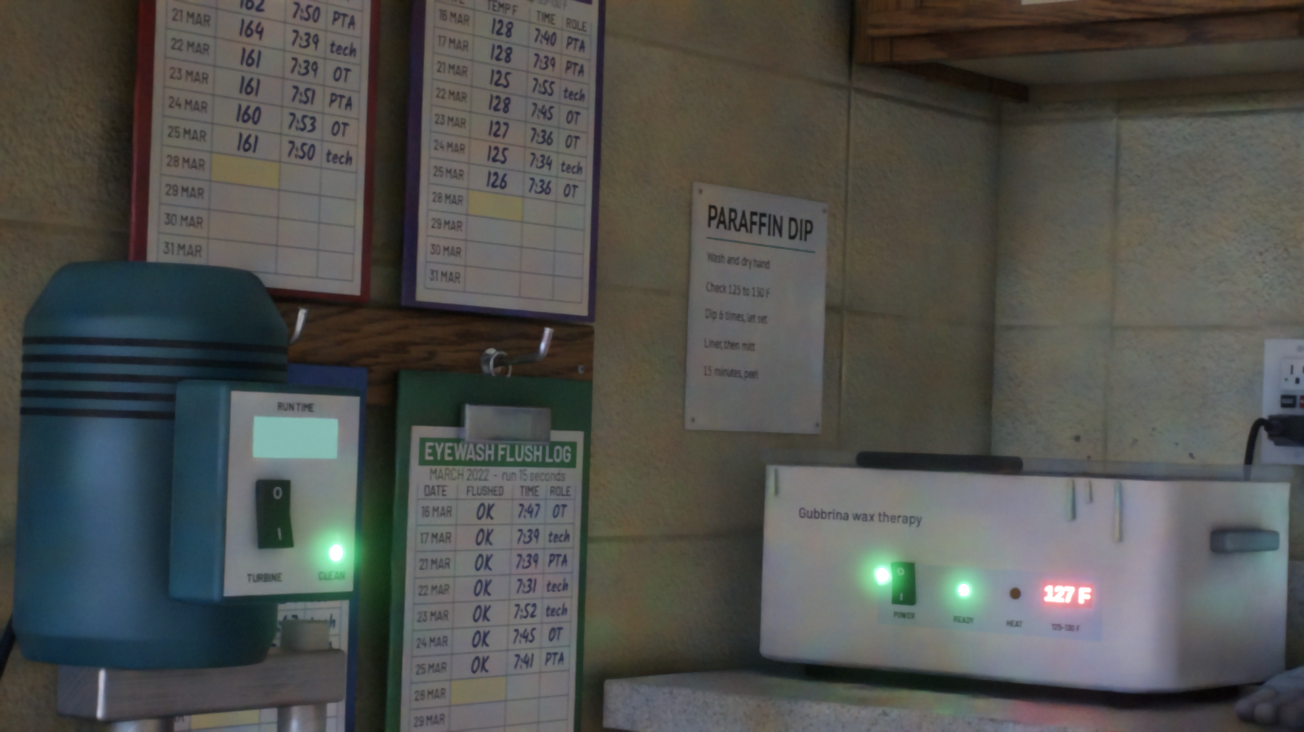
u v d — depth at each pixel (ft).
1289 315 8.245
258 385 4.395
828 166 8.015
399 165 6.483
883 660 7.168
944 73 8.334
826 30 7.996
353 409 4.573
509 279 6.662
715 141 7.544
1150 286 8.520
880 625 7.177
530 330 6.806
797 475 7.348
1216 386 8.376
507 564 6.671
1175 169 8.484
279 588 4.435
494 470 6.626
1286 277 8.255
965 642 7.025
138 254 5.679
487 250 6.592
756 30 7.700
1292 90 8.266
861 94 8.158
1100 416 8.605
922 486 7.118
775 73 7.781
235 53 5.893
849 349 8.124
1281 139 8.281
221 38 5.858
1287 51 7.822
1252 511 7.130
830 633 7.268
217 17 5.848
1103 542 6.805
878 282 8.252
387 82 6.444
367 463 6.407
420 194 6.392
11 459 5.538
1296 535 8.206
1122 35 7.493
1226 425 8.352
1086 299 8.649
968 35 7.779
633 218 7.241
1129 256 8.566
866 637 7.201
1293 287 8.241
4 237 5.515
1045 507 6.904
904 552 7.143
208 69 5.829
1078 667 6.833
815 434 7.979
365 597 6.408
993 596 6.981
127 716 4.542
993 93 8.584
